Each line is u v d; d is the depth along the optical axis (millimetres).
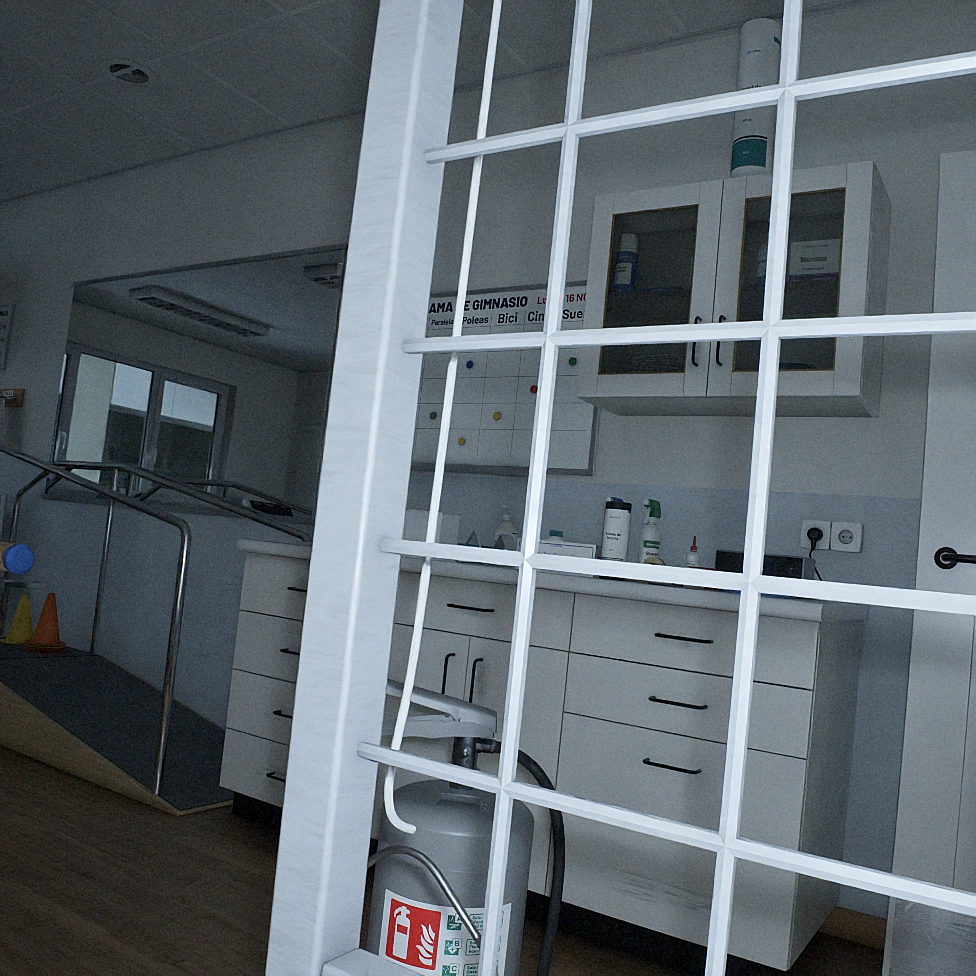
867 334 351
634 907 2076
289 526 3530
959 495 2033
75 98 3774
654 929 2044
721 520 2670
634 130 2982
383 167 475
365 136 485
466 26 2989
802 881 1951
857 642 2349
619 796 2129
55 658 3875
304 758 456
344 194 3668
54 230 4828
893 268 2489
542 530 2990
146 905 2116
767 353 367
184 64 3413
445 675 2390
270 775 2682
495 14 667
